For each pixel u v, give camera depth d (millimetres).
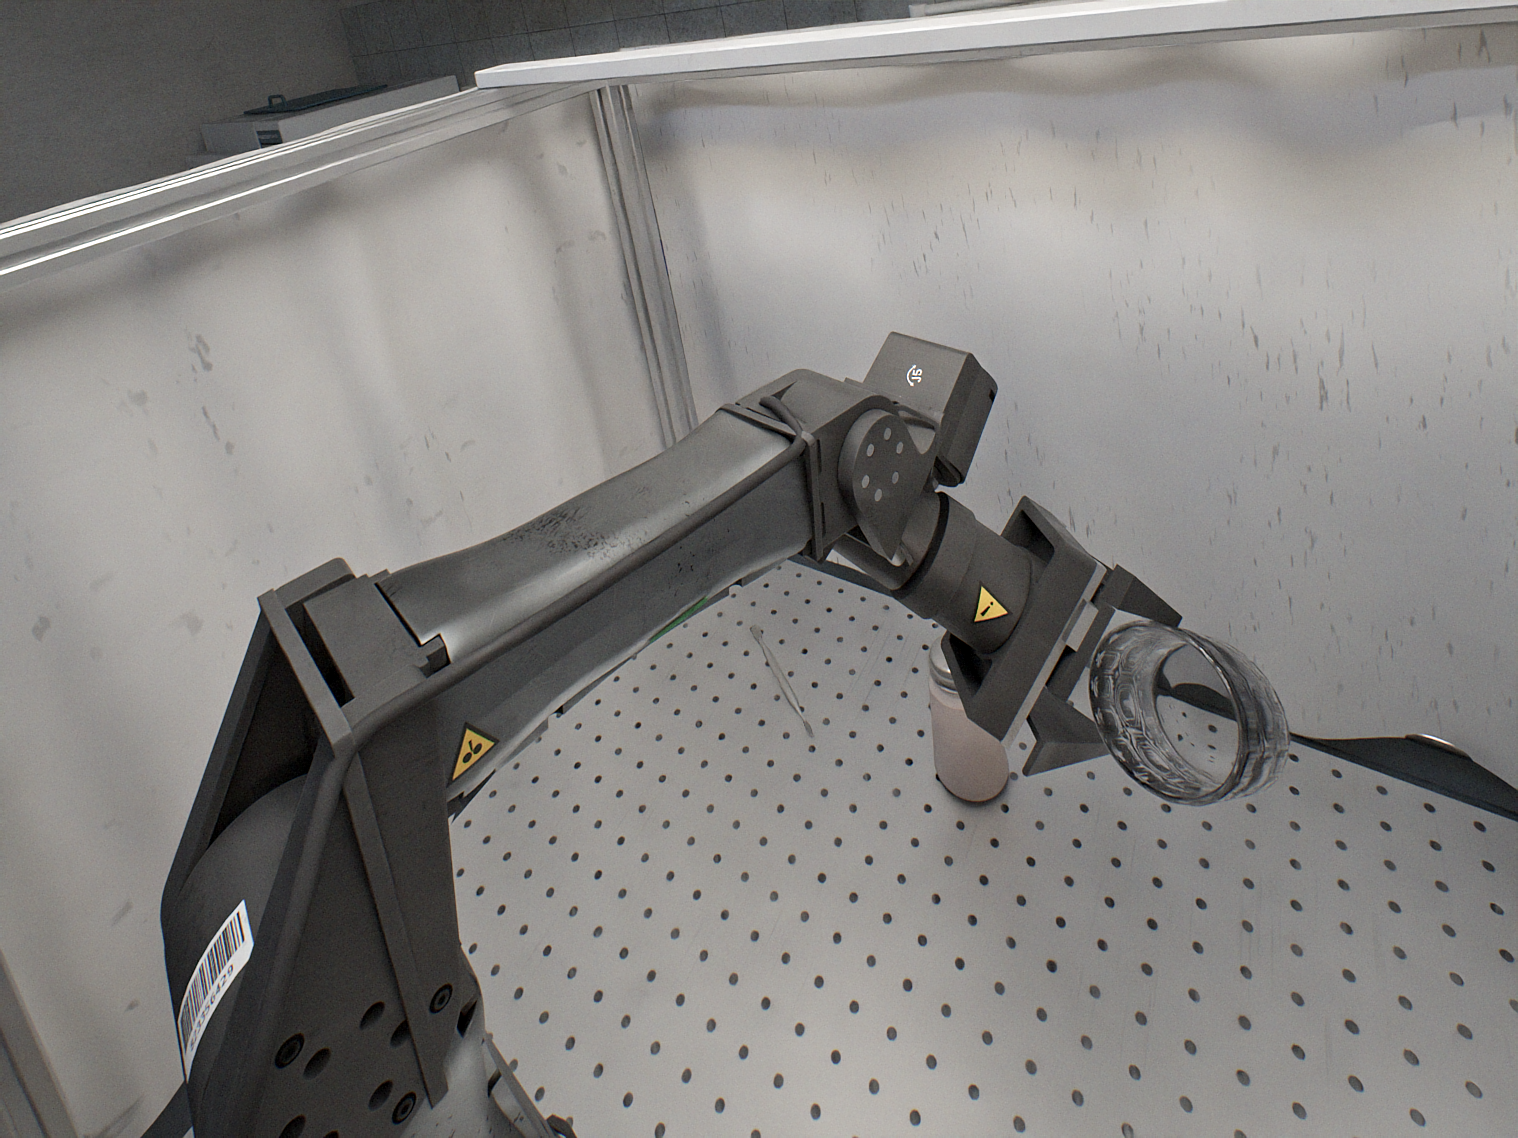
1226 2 361
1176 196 556
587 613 272
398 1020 212
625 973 525
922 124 660
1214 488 590
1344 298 531
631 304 871
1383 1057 430
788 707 689
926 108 653
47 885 463
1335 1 339
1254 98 523
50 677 463
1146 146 564
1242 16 359
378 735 208
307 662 226
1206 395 576
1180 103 540
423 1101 217
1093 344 624
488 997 526
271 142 1729
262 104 2193
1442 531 529
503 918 570
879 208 718
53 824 466
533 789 658
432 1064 217
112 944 486
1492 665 528
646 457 901
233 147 1861
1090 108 584
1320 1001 455
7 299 450
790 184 757
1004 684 390
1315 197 524
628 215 817
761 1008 496
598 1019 505
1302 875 512
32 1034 410
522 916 569
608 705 722
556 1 1828
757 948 526
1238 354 556
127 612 484
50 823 465
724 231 815
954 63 625
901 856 563
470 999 243
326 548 581
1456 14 415
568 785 656
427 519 649
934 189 670
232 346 540
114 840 488
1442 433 511
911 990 491
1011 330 653
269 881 225
